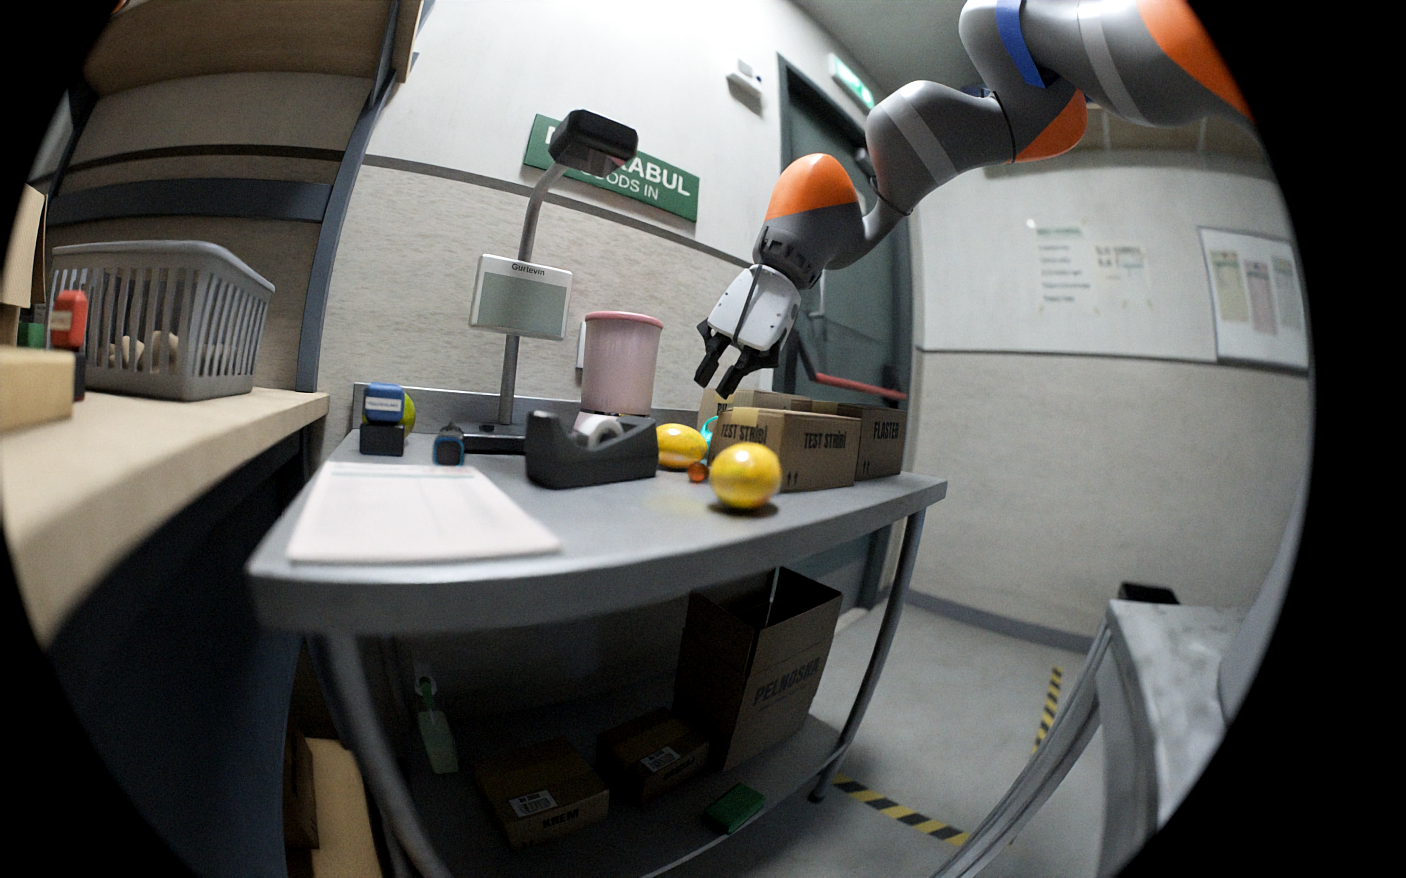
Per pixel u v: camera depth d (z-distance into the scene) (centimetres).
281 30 25.1
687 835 38.9
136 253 12.2
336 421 50.9
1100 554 86.8
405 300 56.1
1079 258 101.4
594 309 75.0
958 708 80.8
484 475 37.6
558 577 20.0
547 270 59.1
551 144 41.3
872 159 43.2
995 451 137.2
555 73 65.3
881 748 73.2
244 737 13.3
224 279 21.3
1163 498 64.2
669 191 81.5
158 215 24.6
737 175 94.1
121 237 20.5
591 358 60.5
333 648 14.8
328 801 28.1
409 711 51.6
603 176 46.1
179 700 7.3
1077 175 94.0
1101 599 80.7
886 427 57.1
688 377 88.4
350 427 52.2
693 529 28.7
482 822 35.8
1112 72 9.3
